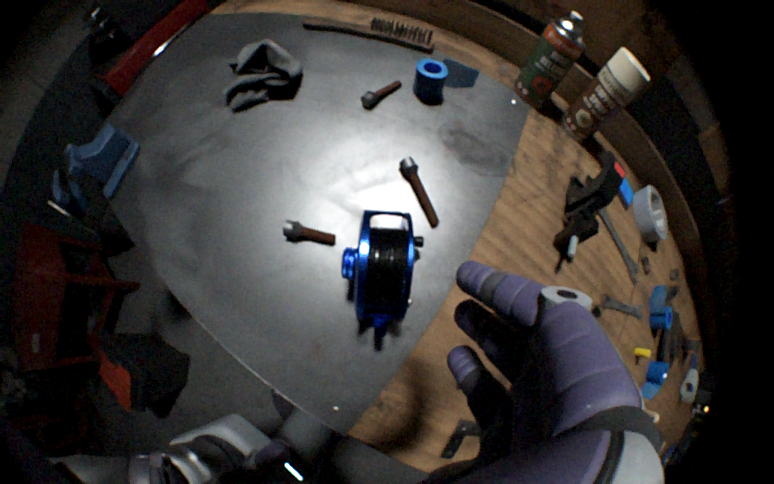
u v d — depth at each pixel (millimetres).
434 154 290
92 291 1084
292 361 265
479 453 53
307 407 255
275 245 289
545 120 288
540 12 175
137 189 334
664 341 166
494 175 279
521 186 275
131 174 343
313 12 378
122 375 686
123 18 286
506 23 241
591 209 205
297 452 493
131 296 1285
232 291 285
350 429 247
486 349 81
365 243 179
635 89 108
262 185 304
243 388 1129
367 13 362
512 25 236
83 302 1099
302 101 323
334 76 327
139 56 434
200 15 473
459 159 287
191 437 340
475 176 281
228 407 1115
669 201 187
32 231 543
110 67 405
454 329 257
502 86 302
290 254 286
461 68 265
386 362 256
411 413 245
